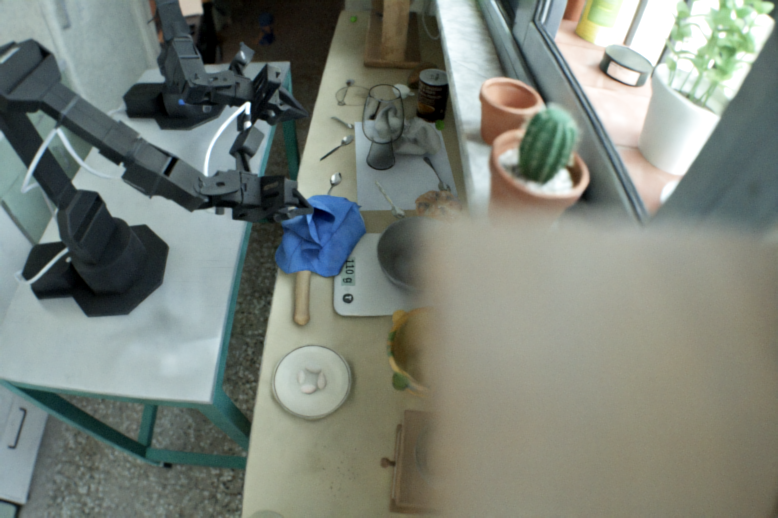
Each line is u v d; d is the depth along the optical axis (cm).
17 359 58.2
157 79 112.5
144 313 66.9
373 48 121.6
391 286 71.9
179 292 70.1
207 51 244.8
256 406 59.3
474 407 5.3
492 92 47.2
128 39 163.3
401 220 73.1
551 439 5.1
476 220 7.4
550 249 7.1
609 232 7.4
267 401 60.0
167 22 62.6
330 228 79.5
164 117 99.2
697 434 5.1
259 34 315.6
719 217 19.7
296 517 50.3
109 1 142.4
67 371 58.6
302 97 259.4
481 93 44.5
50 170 51.3
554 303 6.4
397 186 89.0
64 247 67.2
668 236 7.5
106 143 45.0
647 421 5.3
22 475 104.7
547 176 35.3
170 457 110.2
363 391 62.2
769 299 6.7
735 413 5.3
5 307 106.2
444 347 5.9
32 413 115.4
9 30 110.8
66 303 66.1
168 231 78.1
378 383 63.2
